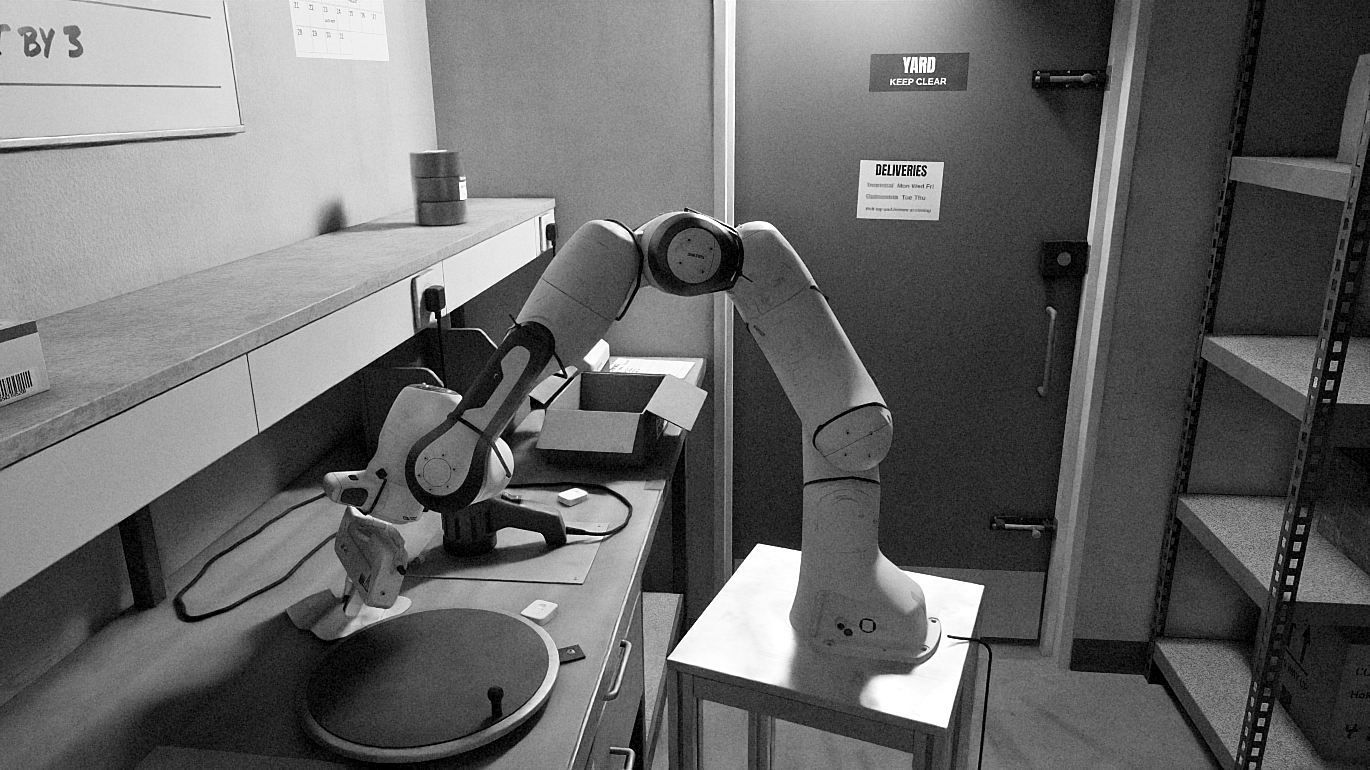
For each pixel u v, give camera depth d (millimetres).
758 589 1511
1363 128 1675
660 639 2418
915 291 2496
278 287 1299
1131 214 2284
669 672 1332
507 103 2376
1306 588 1979
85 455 815
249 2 1577
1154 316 2349
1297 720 2212
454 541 1420
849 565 1331
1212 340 2266
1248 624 2562
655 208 2412
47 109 1139
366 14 2007
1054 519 2630
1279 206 2241
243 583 1359
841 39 2333
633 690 1667
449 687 1069
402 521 1237
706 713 2488
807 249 2496
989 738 2379
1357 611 1919
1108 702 2514
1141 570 2551
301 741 1023
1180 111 2204
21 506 748
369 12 2020
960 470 2629
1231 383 2376
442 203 1890
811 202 2459
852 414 1202
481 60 2353
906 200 2429
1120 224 2291
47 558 775
